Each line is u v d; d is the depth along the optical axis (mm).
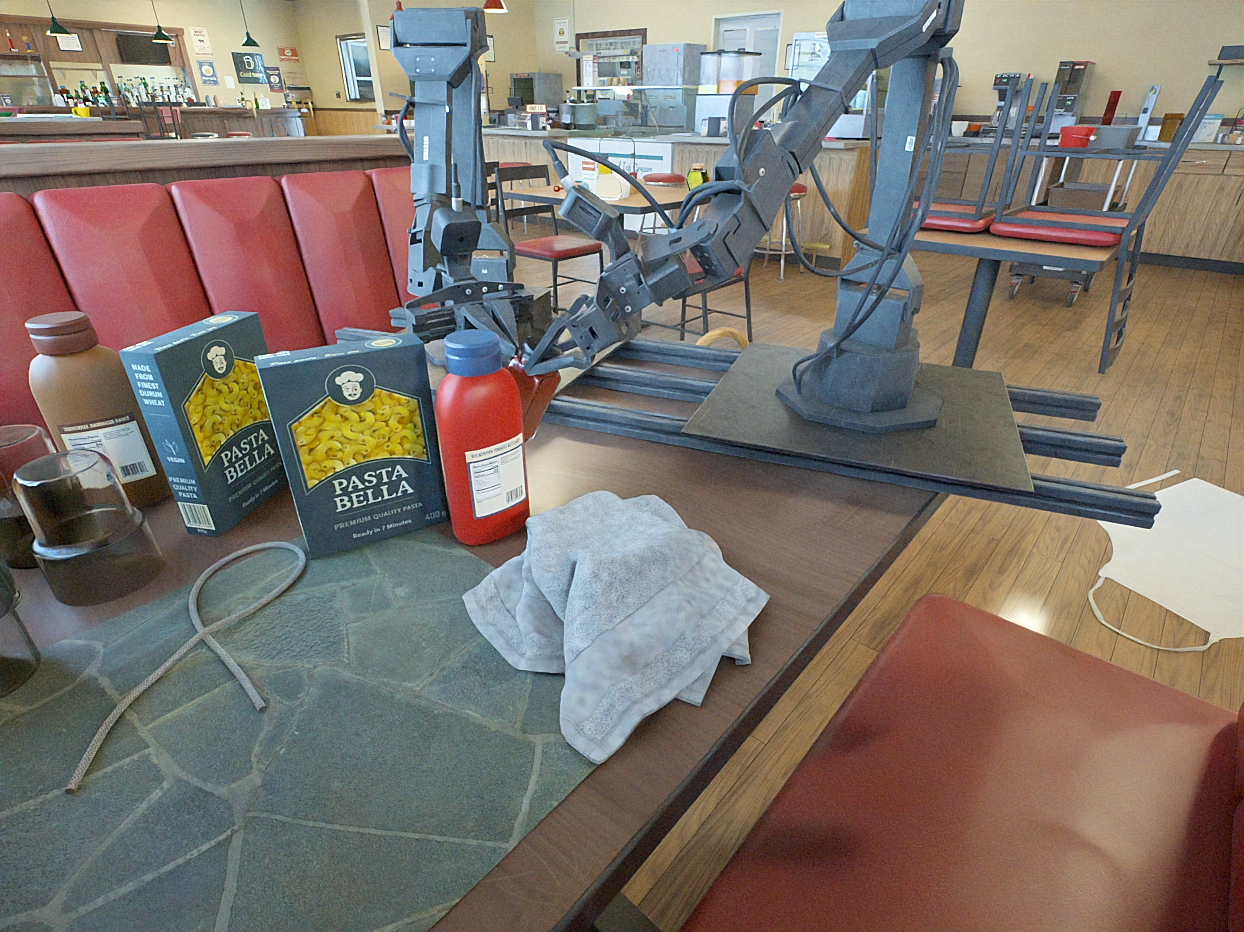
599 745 443
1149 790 751
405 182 1391
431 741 450
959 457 744
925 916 629
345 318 1347
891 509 716
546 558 585
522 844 389
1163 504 2172
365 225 1341
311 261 1286
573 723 455
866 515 706
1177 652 1585
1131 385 3124
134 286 1073
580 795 417
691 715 472
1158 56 5473
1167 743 807
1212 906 650
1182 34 5339
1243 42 5146
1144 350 3581
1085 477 2338
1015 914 631
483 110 7435
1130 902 644
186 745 446
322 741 450
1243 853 635
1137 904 643
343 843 388
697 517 700
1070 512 704
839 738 827
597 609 509
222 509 662
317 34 12619
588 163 3210
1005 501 724
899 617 1688
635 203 2981
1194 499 2209
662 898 1085
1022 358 3453
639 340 1136
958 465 728
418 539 660
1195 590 1789
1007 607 1725
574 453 828
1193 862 684
